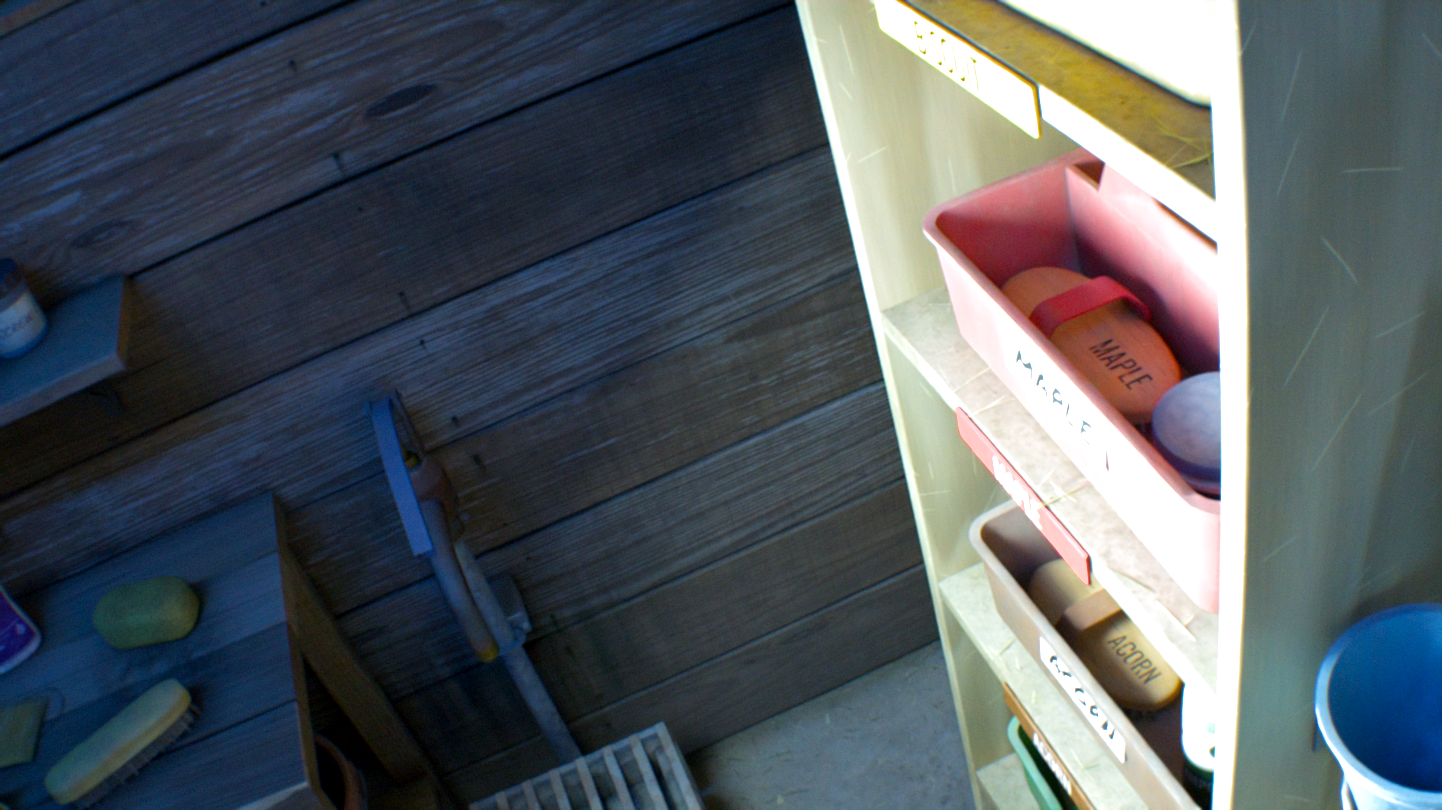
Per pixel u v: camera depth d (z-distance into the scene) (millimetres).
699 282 1727
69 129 1358
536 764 2114
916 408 1135
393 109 1470
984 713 1406
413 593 1844
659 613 2019
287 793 1264
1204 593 735
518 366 1704
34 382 1306
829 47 927
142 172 1406
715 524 1959
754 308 1778
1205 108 561
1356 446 587
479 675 1968
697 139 1617
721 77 1583
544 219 1607
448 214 1561
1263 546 602
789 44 1589
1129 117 571
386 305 1597
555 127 1548
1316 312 528
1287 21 443
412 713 1965
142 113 1372
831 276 1791
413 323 1622
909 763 2108
